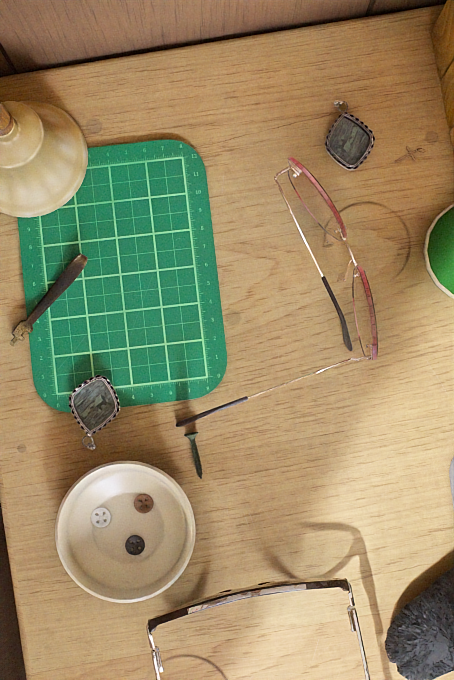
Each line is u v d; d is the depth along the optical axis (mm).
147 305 653
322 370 615
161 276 654
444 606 598
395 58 671
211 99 668
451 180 663
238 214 661
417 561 641
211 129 667
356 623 601
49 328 651
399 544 642
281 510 644
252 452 647
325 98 668
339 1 652
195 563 641
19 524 643
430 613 604
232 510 644
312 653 636
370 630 637
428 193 663
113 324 652
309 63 671
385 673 634
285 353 653
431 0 677
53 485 645
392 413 649
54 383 648
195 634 637
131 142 666
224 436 648
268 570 640
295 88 669
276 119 667
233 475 646
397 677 634
